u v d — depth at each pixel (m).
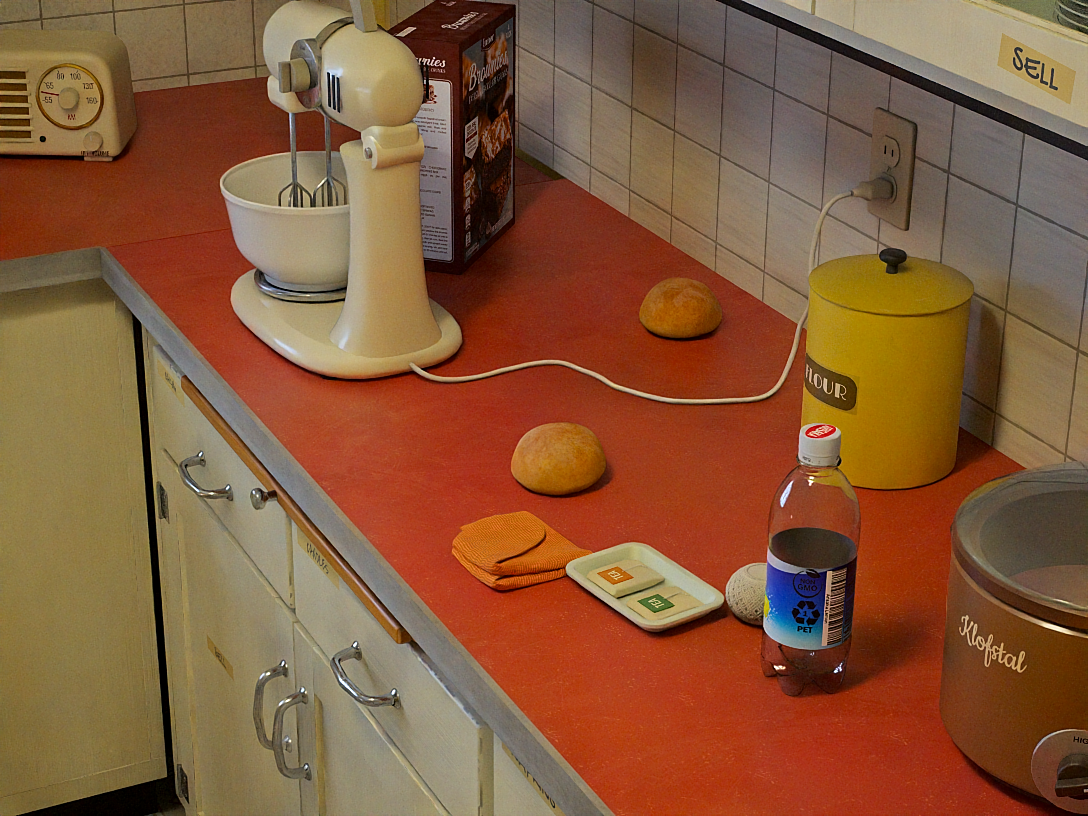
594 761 1.638
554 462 2.026
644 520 2.000
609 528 1.985
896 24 1.638
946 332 2.007
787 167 2.403
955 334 2.018
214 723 2.685
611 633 1.812
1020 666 1.534
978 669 1.571
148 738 2.997
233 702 2.585
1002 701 1.556
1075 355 2.009
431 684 1.927
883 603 1.862
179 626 2.725
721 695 1.725
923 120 2.158
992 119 2.056
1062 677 1.515
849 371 2.022
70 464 2.787
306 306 2.395
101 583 2.873
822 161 2.337
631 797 1.595
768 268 2.478
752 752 1.651
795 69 2.353
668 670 1.759
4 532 2.781
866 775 1.624
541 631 1.814
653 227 2.712
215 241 2.673
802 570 1.671
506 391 2.265
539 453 2.033
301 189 2.421
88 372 2.751
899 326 1.989
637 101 2.691
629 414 2.215
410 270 2.262
